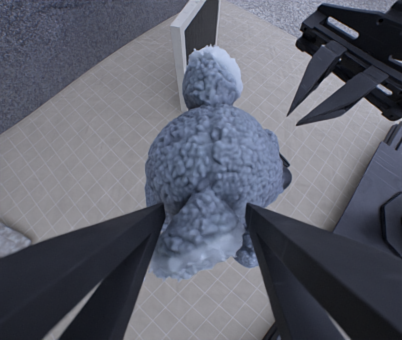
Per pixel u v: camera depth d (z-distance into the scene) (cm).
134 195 47.1
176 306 38.9
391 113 17.0
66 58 52.6
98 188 47.4
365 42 16.6
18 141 51.6
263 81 59.9
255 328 37.5
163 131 11.1
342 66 18.8
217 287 40.5
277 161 11.5
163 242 8.5
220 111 9.9
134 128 53.2
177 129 10.1
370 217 41.3
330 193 47.9
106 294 5.7
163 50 64.1
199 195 9.0
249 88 58.6
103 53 61.0
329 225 45.1
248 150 9.4
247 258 18.8
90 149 51.0
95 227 5.7
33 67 47.9
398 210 41.0
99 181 48.0
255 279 41.1
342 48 16.7
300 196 47.6
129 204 46.3
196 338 36.7
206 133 9.5
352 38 17.3
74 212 45.2
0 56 42.5
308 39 20.2
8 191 46.5
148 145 51.6
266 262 6.7
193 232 7.7
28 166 49.0
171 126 10.7
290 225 5.9
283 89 59.0
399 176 44.9
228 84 10.9
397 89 15.3
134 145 51.5
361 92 15.1
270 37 68.1
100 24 53.5
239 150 9.1
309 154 51.6
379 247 39.0
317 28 17.7
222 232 8.0
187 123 10.1
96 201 46.3
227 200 9.7
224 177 9.1
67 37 49.2
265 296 39.8
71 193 46.8
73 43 51.4
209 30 46.4
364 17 15.6
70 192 46.9
